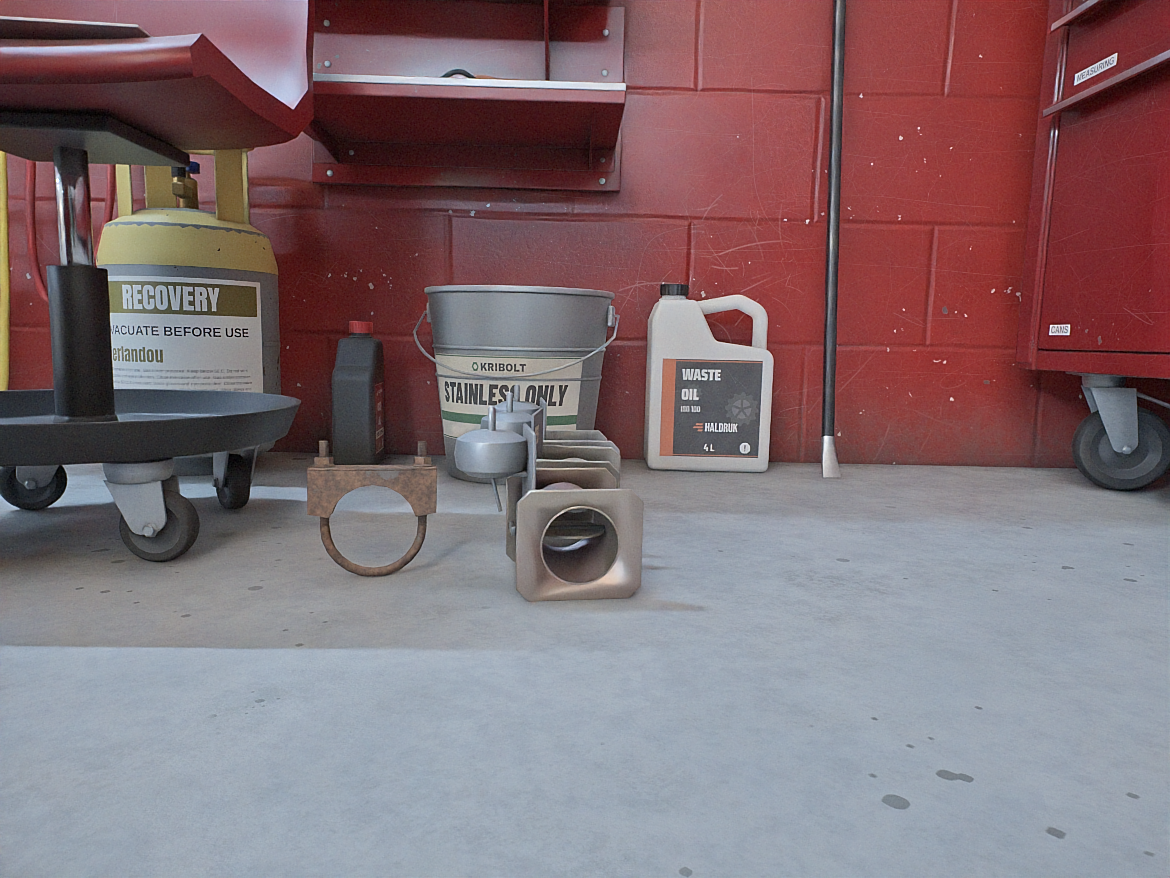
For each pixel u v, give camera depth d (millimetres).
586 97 1054
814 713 461
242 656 523
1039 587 712
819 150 1339
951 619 624
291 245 1344
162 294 1073
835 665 529
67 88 657
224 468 909
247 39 923
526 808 362
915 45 1321
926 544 853
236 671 500
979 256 1364
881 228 1356
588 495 637
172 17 930
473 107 1091
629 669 515
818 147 1338
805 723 448
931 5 1314
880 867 328
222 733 424
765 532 889
